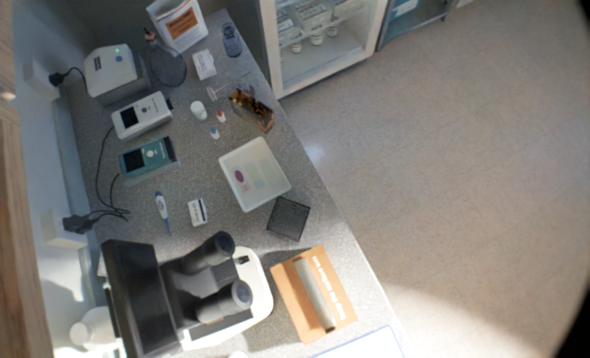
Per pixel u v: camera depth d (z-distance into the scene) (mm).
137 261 348
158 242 818
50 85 925
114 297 304
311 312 654
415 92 1807
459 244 1481
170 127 938
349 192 1673
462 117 1703
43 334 163
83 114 1015
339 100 1875
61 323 603
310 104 1899
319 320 645
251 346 693
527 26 1828
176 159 876
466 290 1402
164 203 844
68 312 638
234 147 877
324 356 657
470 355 1298
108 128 977
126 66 922
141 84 967
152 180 886
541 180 1501
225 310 378
